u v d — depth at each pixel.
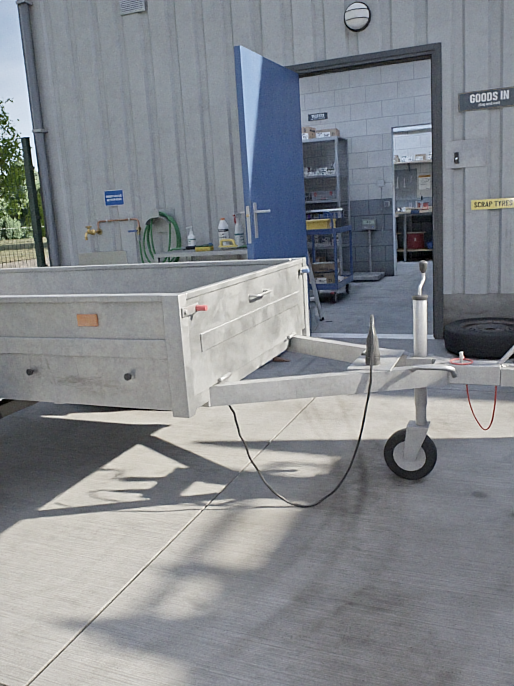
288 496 2.321
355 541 1.977
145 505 2.323
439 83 4.399
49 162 5.800
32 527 2.207
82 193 5.736
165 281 3.203
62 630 1.632
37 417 3.483
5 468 2.769
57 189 5.831
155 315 1.910
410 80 8.490
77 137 5.628
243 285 2.284
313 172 8.880
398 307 6.367
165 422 3.256
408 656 1.456
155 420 3.299
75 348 2.045
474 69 4.306
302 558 1.900
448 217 4.580
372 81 8.678
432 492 2.275
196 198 5.313
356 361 2.260
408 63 8.453
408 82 8.505
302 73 4.763
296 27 4.698
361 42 4.547
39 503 2.396
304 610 1.652
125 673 1.461
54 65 5.585
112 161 5.570
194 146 5.218
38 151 5.704
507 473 2.388
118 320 1.966
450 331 4.263
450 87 4.388
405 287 7.836
